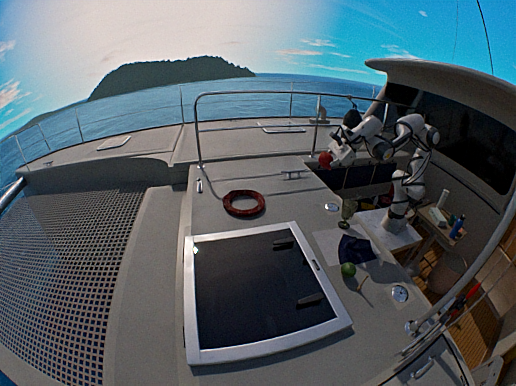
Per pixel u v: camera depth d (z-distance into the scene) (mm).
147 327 677
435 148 1916
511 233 1164
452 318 984
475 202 1354
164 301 809
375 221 1209
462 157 1498
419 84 1850
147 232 1213
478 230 1283
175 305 798
